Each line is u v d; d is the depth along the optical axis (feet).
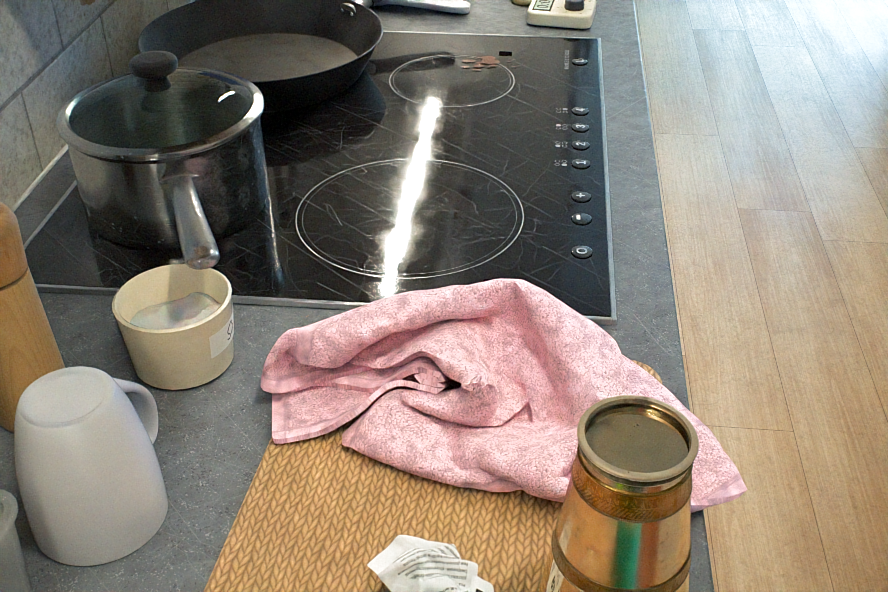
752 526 5.954
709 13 12.657
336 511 2.126
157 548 2.064
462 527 2.088
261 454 2.279
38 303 2.229
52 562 2.037
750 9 12.760
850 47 11.751
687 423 1.584
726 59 11.494
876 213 8.780
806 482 6.234
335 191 3.188
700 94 10.750
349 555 2.032
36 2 3.223
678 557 1.621
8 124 3.096
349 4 4.090
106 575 2.010
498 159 3.350
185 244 2.385
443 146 3.427
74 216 3.076
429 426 2.248
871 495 6.144
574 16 4.277
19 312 2.174
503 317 2.418
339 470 2.222
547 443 2.131
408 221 3.040
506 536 2.068
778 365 7.138
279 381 2.388
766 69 11.263
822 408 6.775
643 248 2.948
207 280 2.541
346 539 2.065
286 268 2.842
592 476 1.549
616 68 3.989
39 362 2.257
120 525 1.996
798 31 12.158
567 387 2.240
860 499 6.119
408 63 3.994
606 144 3.432
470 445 2.174
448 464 2.188
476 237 2.966
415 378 2.394
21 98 3.164
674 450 1.560
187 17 4.068
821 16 12.549
